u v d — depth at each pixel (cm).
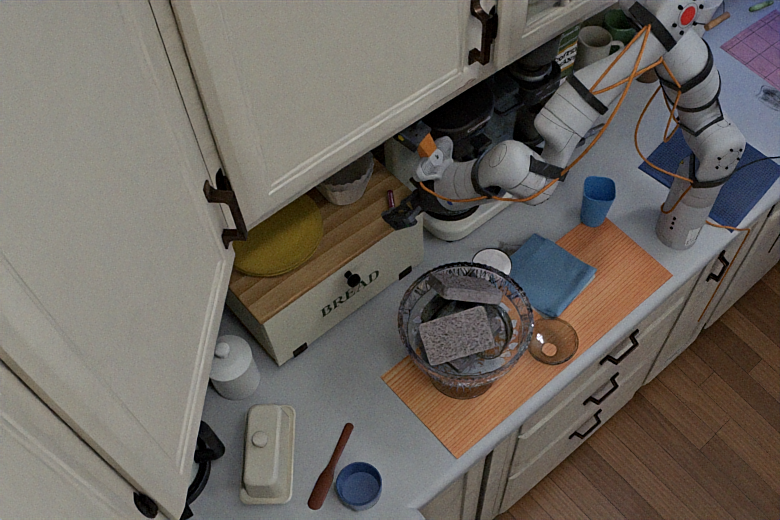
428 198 125.1
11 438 42.2
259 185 96.7
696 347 254.5
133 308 69.6
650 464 237.2
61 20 50.6
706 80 114.4
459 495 173.2
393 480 138.9
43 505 38.8
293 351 146.2
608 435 241.2
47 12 48.5
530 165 107.5
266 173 96.5
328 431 142.7
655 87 180.6
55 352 54.0
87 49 55.2
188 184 80.8
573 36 165.0
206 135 86.9
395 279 154.1
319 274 134.2
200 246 87.1
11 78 45.4
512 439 164.5
